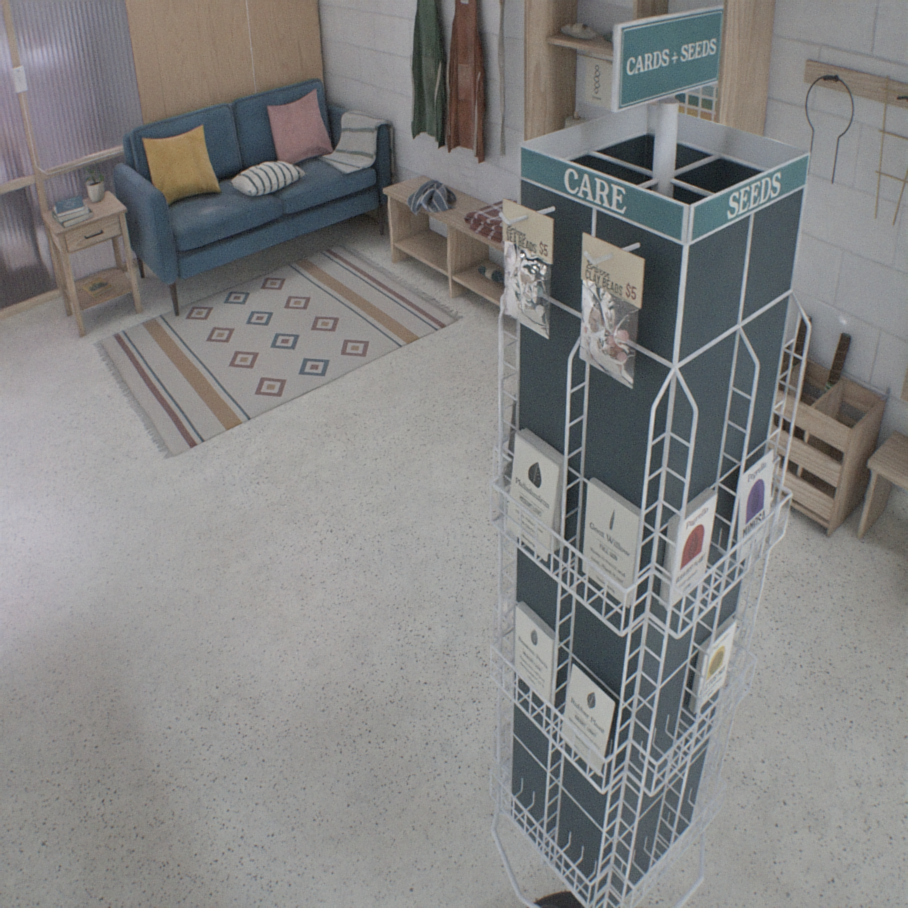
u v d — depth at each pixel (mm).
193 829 2109
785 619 2571
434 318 4385
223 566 2948
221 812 2150
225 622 2726
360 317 4446
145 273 5150
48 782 2224
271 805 2166
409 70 4783
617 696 1095
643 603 996
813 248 2923
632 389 909
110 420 3778
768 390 1020
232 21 5032
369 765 2259
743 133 966
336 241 5346
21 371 4220
